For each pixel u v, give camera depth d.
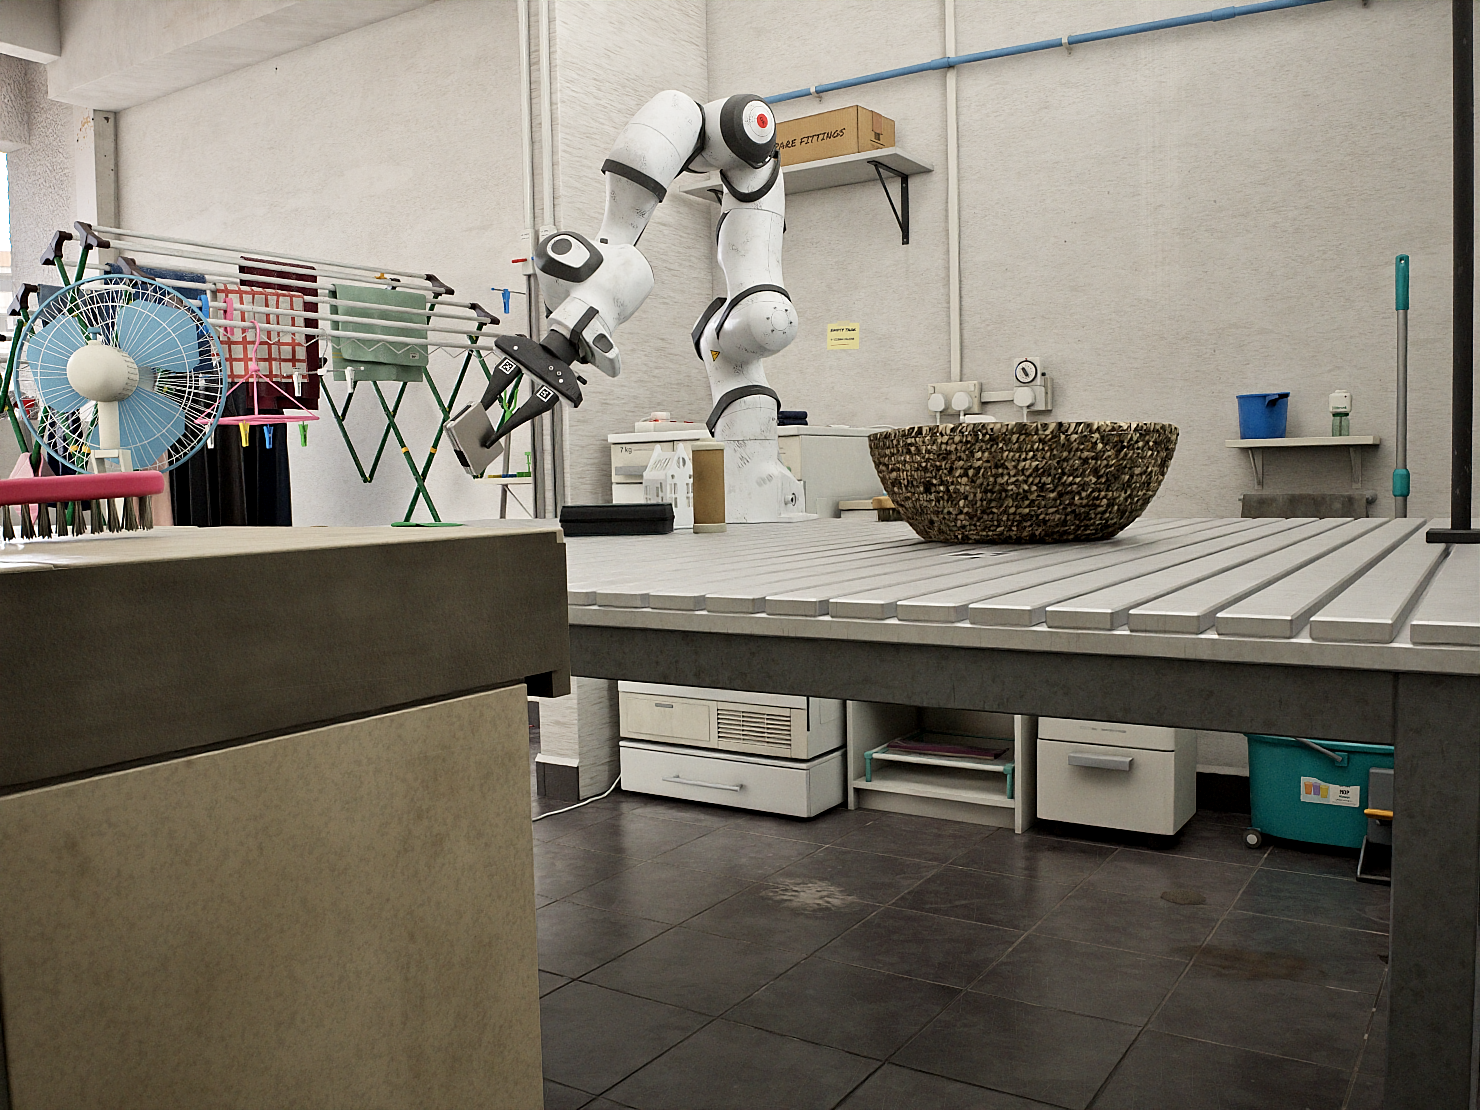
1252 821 2.834
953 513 1.331
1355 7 2.798
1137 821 2.792
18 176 5.878
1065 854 2.777
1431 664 0.609
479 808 0.445
